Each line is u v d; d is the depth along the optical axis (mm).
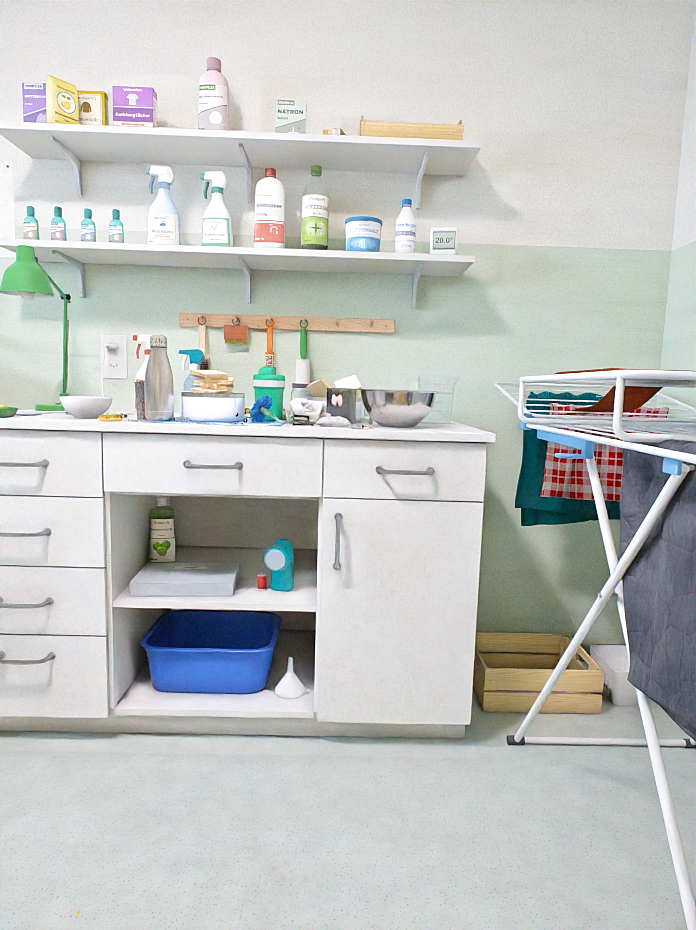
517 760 1614
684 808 1446
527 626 2214
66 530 1539
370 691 1611
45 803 1396
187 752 1604
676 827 964
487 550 2173
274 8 1928
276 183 1854
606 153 2005
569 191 2018
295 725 1689
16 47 1928
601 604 1172
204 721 1682
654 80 1978
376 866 1242
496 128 1988
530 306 2065
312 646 2049
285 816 1378
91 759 1562
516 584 2192
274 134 1751
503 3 1939
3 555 1544
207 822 1351
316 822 1362
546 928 1110
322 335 2063
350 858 1261
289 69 1952
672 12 1953
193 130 1746
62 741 1636
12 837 1290
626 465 1096
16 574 1551
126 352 2051
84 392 2072
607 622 2218
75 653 1581
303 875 1213
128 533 1698
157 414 1512
